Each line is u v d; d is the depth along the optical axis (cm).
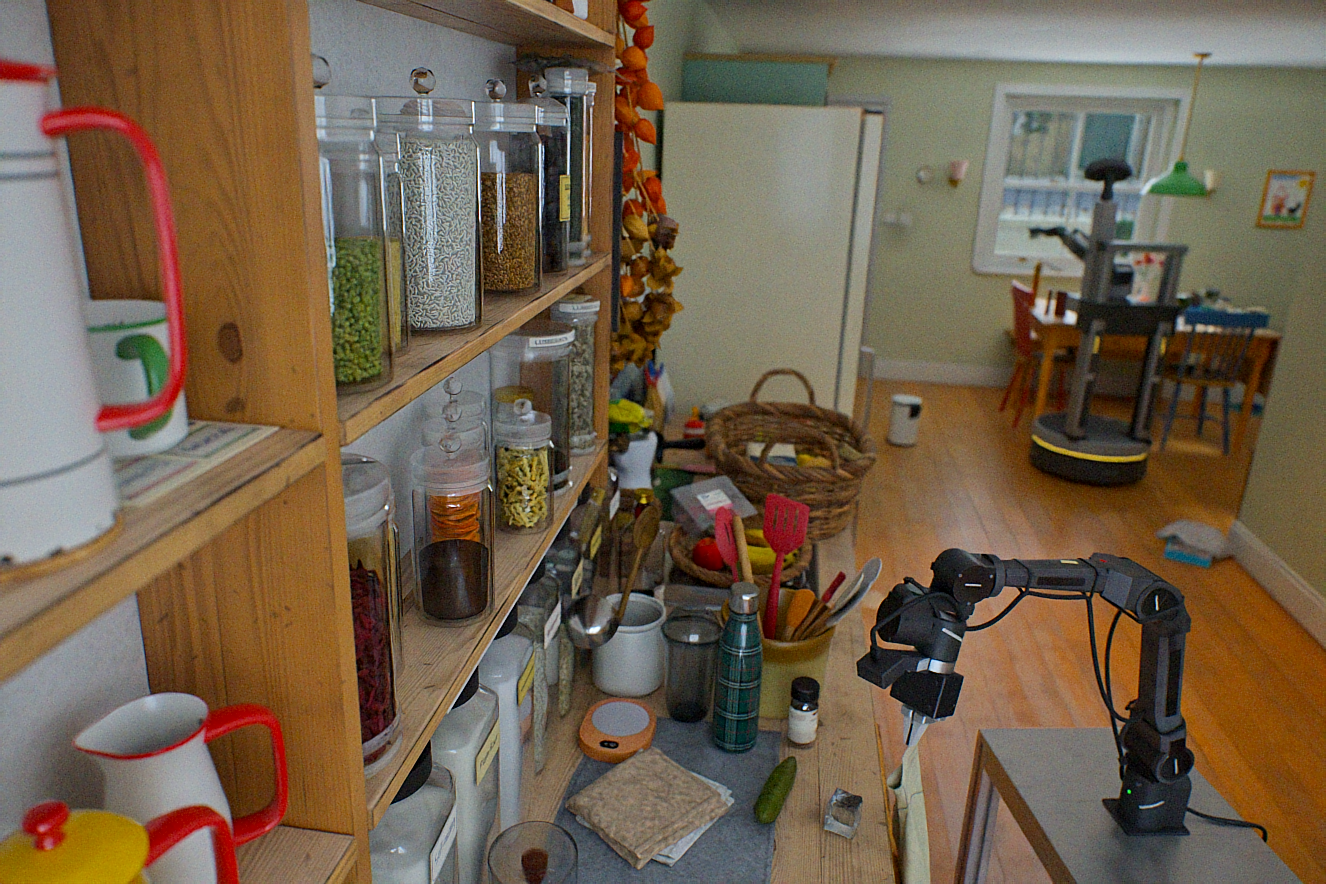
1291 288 668.6
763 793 130.5
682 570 194.2
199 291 60.9
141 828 51.4
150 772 58.8
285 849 70.8
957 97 662.4
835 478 212.7
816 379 309.8
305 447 60.0
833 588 156.4
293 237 58.9
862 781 139.8
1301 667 344.2
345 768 71.0
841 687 163.3
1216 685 330.7
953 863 245.9
